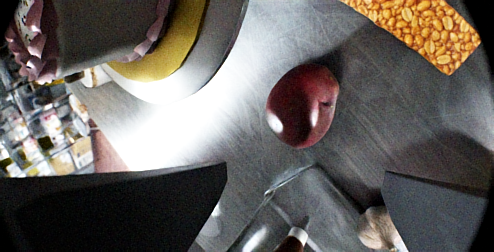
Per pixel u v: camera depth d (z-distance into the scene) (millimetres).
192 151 470
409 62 181
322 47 220
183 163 522
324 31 212
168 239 65
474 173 185
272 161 344
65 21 104
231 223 531
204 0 134
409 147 216
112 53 155
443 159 199
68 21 105
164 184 63
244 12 132
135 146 652
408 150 218
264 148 340
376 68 200
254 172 383
